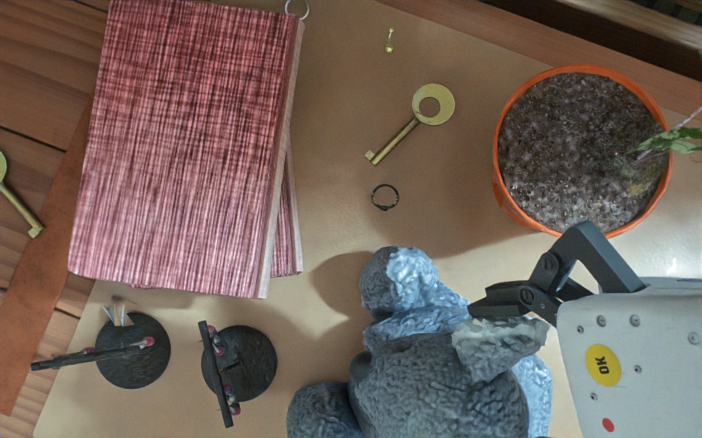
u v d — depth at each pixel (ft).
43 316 2.061
